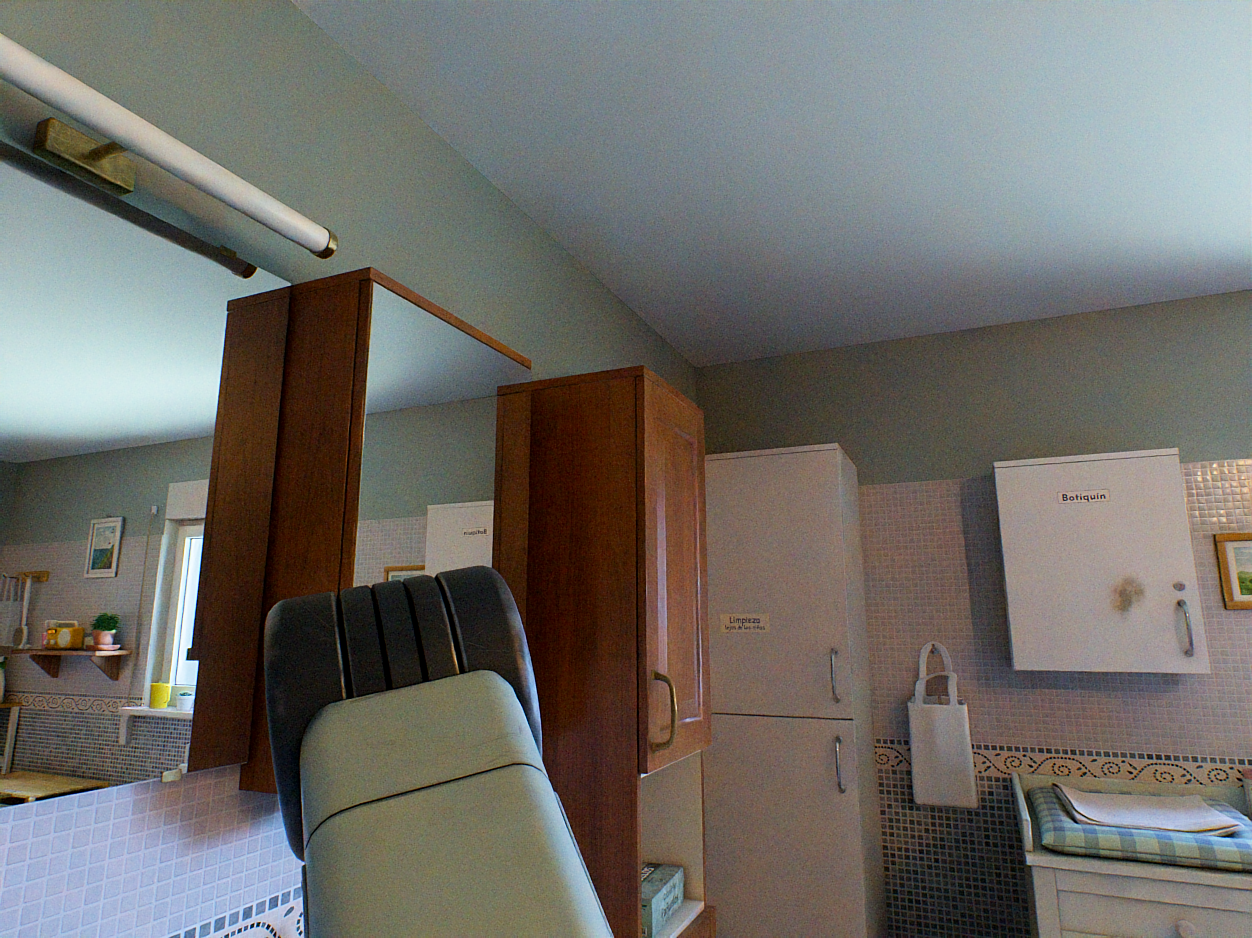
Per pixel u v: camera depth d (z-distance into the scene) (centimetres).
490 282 169.4
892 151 162.1
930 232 195.7
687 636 163.4
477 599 30.3
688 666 162.4
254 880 102.4
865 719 233.8
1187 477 226.4
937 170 168.9
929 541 252.1
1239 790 207.2
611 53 134.1
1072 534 220.2
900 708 246.6
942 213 186.7
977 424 253.3
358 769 23.9
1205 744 213.5
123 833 87.5
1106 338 242.5
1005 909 225.4
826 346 276.3
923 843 237.0
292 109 121.0
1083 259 210.4
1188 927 157.0
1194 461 227.1
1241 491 220.5
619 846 137.7
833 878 208.2
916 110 149.1
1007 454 248.0
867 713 238.8
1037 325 251.4
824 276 220.5
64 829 82.0
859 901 204.7
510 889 20.6
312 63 125.8
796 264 213.1
